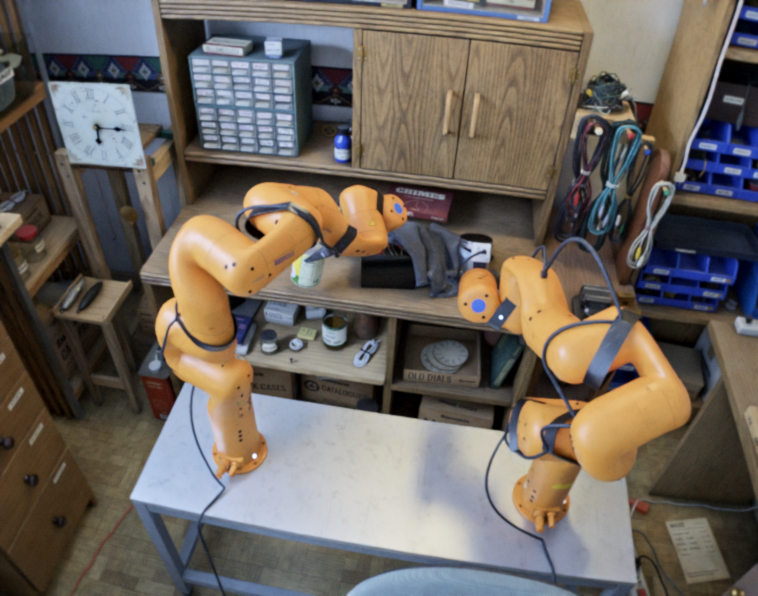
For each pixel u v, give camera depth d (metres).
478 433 1.431
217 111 1.666
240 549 1.760
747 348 1.422
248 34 1.774
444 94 1.495
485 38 1.383
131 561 1.715
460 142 1.575
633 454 0.876
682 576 1.702
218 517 1.258
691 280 1.779
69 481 1.640
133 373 2.246
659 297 1.793
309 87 1.729
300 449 1.388
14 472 1.386
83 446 2.001
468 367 1.834
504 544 1.226
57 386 1.967
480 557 1.205
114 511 1.831
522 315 1.003
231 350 1.113
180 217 1.815
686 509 1.869
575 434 0.817
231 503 1.282
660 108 1.601
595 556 1.205
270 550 1.762
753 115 1.398
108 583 1.661
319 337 1.884
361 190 1.229
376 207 1.236
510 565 1.192
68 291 1.858
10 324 1.808
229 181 1.967
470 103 1.498
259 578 1.697
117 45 1.860
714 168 1.486
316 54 1.784
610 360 0.836
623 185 1.889
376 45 1.441
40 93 1.617
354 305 1.568
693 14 1.391
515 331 1.130
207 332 1.049
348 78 1.818
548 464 1.156
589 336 0.854
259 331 1.897
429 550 1.215
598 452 0.798
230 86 1.625
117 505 1.847
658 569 1.722
